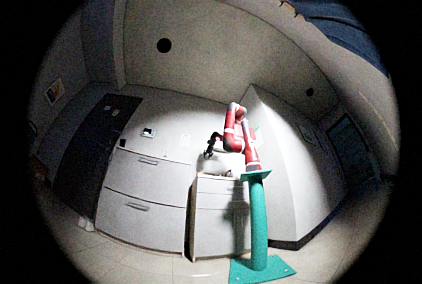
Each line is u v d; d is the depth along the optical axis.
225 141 0.985
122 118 1.394
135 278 0.155
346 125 2.940
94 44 0.847
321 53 0.699
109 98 1.496
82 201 0.551
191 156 1.462
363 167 1.759
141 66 1.612
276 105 1.785
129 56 1.380
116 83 1.537
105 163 0.951
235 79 1.936
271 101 1.799
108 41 0.823
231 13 0.945
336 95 1.684
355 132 2.501
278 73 1.707
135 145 1.260
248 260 0.505
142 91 1.876
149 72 1.749
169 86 2.059
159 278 0.232
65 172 0.549
